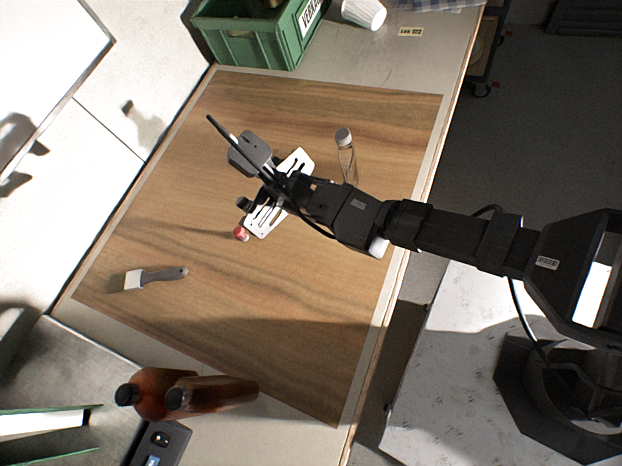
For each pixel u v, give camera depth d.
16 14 0.647
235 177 0.899
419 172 0.785
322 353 0.659
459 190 1.692
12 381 0.716
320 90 0.969
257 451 0.612
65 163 0.807
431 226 0.327
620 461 0.495
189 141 0.997
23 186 0.740
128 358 0.694
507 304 0.617
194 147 0.982
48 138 0.761
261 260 0.776
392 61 0.958
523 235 0.280
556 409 0.475
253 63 1.051
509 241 0.280
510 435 0.535
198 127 1.015
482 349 0.595
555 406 0.474
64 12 0.717
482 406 0.560
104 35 0.803
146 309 0.787
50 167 0.779
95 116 0.844
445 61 0.914
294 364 0.661
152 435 0.619
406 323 1.478
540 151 1.686
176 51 1.014
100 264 0.873
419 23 1.000
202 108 1.048
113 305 0.811
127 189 0.980
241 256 0.792
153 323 0.767
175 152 0.990
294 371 0.656
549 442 0.514
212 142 0.975
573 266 0.245
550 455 0.515
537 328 0.582
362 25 1.027
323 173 0.842
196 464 0.625
